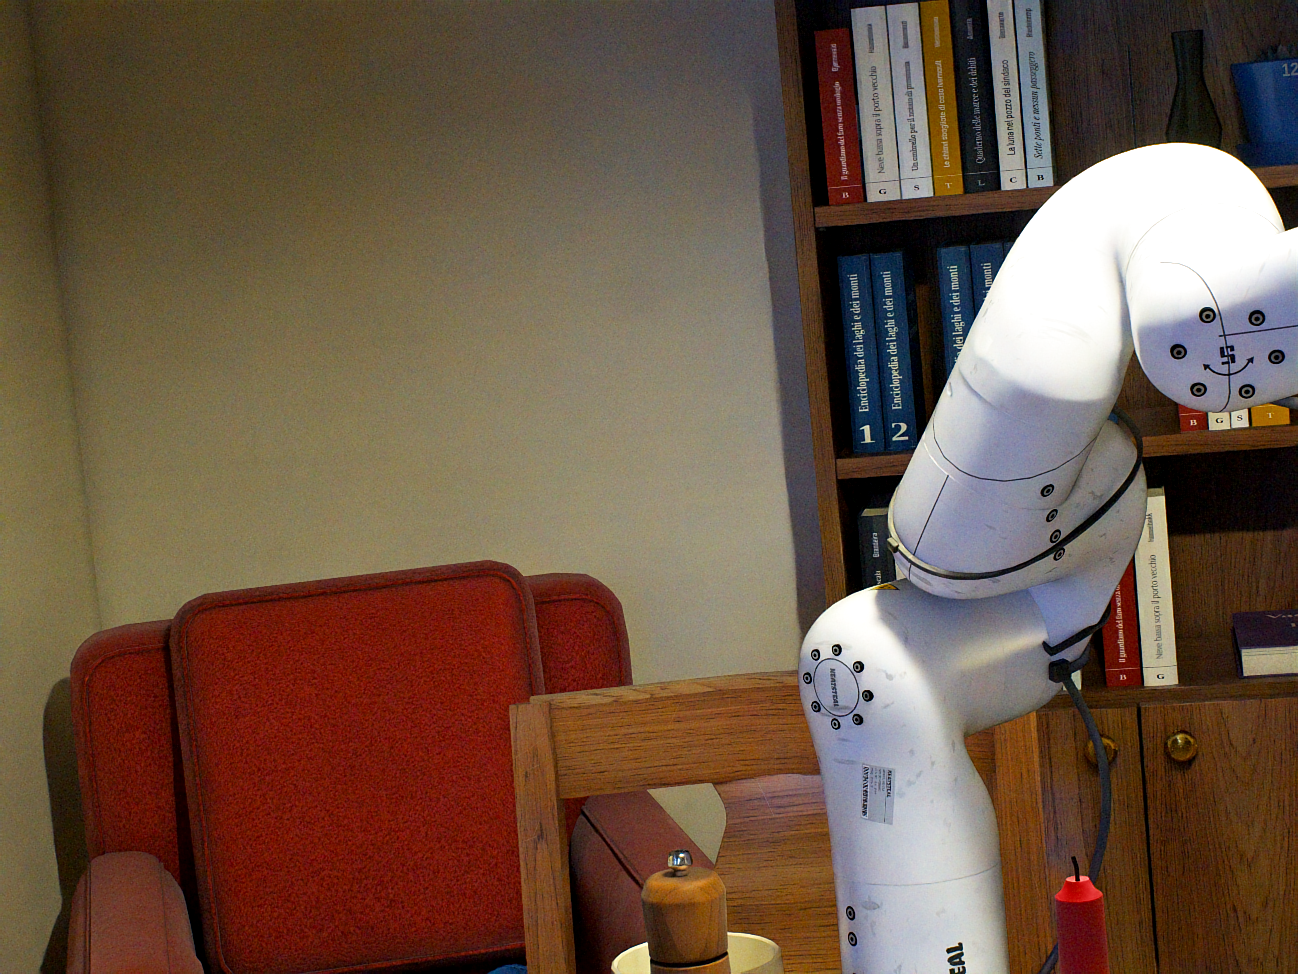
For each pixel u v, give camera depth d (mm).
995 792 3125
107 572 3598
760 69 3387
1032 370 1484
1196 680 3131
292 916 3162
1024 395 1488
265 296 3518
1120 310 1501
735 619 3481
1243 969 3108
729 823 2249
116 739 3227
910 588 1611
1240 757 3078
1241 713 3072
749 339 3432
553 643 3309
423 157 3464
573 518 3495
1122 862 3113
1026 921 2182
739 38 3386
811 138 3134
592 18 3410
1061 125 3317
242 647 3182
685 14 3392
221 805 3167
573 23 3414
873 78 3084
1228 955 3109
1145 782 3098
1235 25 3272
